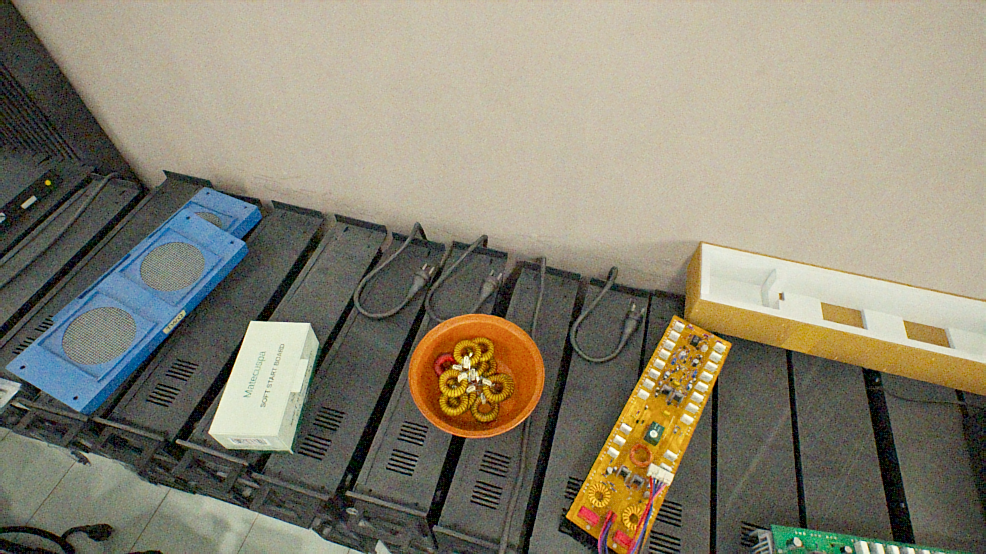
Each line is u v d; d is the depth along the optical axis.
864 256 1.016
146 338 0.996
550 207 1.141
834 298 1.091
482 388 0.984
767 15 0.739
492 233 1.262
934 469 0.930
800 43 0.755
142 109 1.261
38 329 1.106
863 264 1.032
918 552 0.769
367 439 0.983
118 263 1.108
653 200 1.048
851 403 1.002
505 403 0.977
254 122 1.189
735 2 0.737
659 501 0.809
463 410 0.911
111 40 1.116
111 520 1.291
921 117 0.791
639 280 1.249
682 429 0.880
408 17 0.887
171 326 1.035
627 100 0.895
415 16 0.882
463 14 0.857
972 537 0.865
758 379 1.027
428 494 0.882
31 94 1.189
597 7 0.791
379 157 1.166
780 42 0.761
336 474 0.899
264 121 1.178
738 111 0.858
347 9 0.907
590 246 1.203
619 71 0.859
